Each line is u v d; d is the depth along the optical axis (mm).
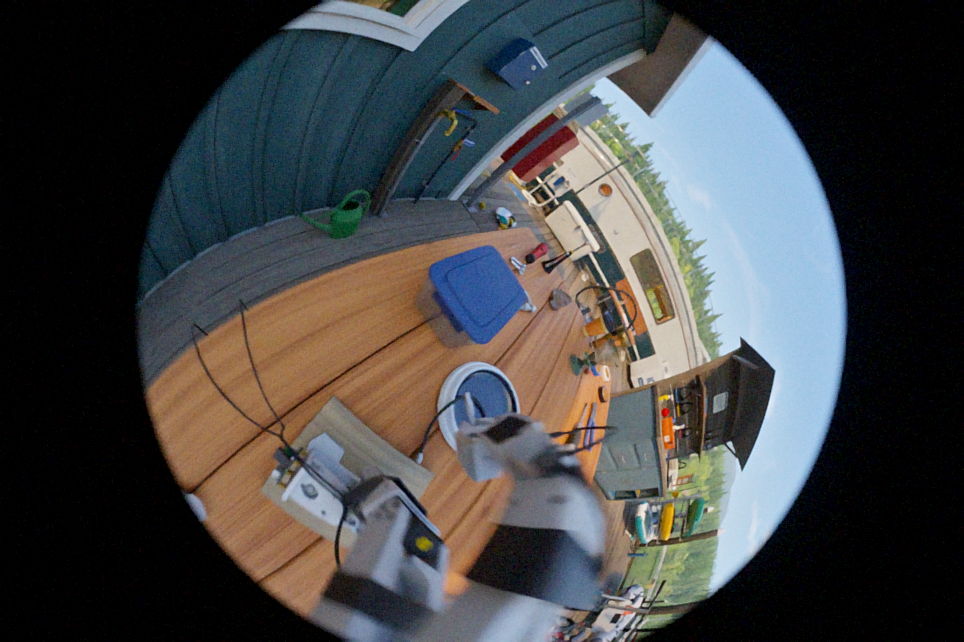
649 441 1108
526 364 432
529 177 1690
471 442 127
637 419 1355
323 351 185
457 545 167
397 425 214
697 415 1292
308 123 338
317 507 64
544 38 329
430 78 487
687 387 1252
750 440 566
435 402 263
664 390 1469
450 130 671
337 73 207
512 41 345
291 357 153
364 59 218
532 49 363
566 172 3478
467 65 467
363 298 245
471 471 121
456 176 1503
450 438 241
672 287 3573
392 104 544
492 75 581
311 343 177
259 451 81
